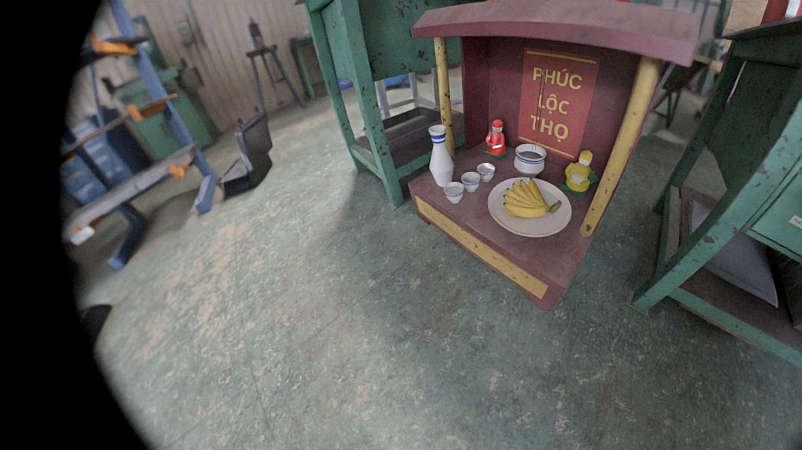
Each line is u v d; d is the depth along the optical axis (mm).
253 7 1723
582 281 617
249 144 891
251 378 341
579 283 613
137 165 1099
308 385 368
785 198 193
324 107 2205
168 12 989
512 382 415
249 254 655
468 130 859
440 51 570
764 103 273
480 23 398
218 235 711
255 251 670
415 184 737
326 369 408
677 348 415
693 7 3556
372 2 509
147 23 801
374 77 635
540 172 785
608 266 650
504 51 712
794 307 263
